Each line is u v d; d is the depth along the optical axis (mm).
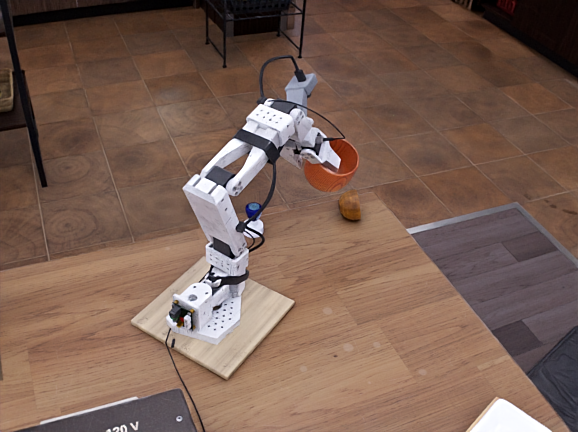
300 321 901
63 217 2393
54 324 865
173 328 855
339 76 3466
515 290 2231
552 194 2716
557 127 3194
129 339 855
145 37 3736
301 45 3566
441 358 862
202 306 815
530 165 2887
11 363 807
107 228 2360
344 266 996
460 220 2528
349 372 836
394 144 2947
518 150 2984
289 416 777
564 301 2200
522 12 3910
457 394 816
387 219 1096
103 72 3350
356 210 1054
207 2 3515
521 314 2140
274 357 848
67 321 872
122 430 662
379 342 879
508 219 2555
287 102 795
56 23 3856
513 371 850
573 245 2449
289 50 3695
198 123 2987
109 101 3107
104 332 861
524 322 2111
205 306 823
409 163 2830
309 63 3572
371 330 896
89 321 875
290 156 887
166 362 829
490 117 3221
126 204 2479
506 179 2782
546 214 2598
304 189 2627
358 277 979
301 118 801
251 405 786
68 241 2290
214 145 2846
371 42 3869
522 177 2804
